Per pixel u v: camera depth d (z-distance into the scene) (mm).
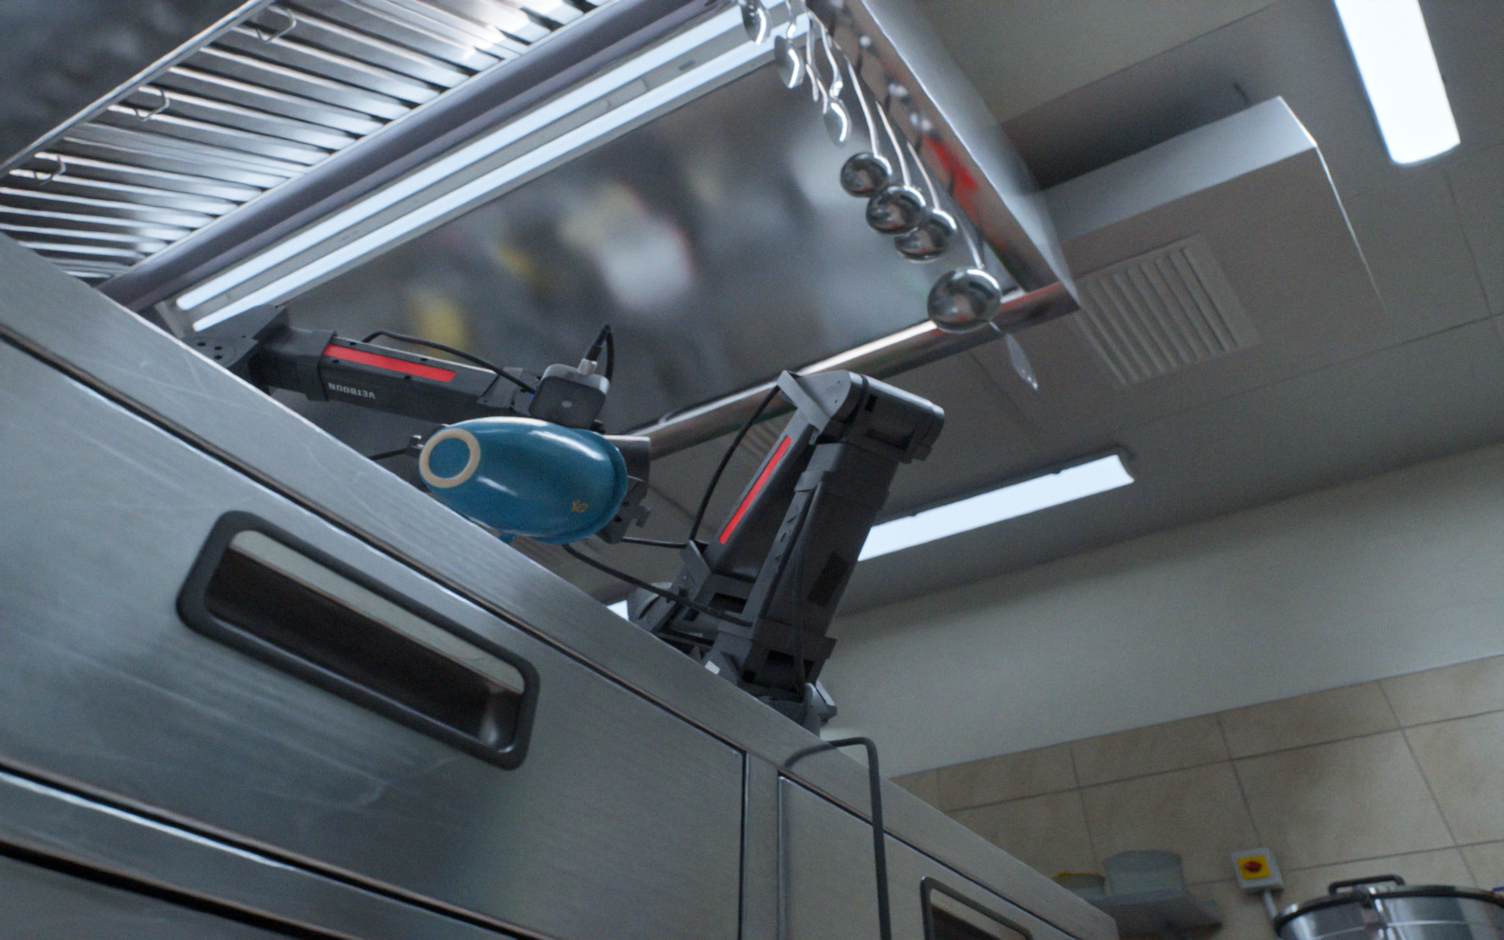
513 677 514
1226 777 3113
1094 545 3839
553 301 2259
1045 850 3230
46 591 356
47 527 365
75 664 353
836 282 2079
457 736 468
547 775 504
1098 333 2537
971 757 3565
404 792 435
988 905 820
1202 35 2353
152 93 1723
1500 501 3265
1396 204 2690
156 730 365
